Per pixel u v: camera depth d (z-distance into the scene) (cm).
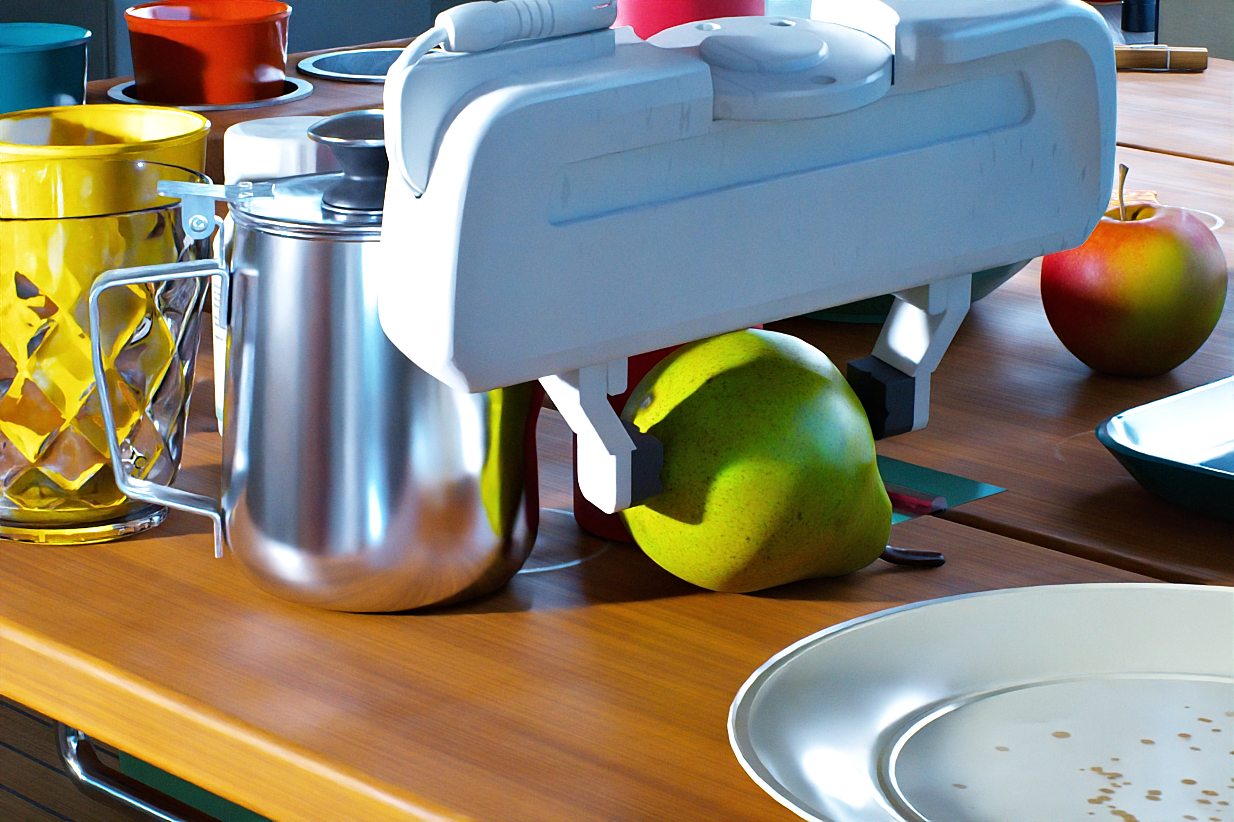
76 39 138.1
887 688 74.9
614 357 78.1
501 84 74.7
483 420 82.3
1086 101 82.7
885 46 80.2
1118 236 104.8
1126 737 72.9
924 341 84.6
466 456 82.1
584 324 77.1
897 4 80.3
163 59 144.3
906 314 85.4
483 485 82.6
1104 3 279.4
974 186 82.2
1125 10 264.4
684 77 76.2
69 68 138.1
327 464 81.5
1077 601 79.1
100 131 102.6
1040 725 73.6
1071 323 105.8
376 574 82.0
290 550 82.4
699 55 79.2
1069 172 83.7
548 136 74.7
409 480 81.6
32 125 101.8
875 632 76.8
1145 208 107.4
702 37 80.5
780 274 79.8
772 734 70.5
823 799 67.2
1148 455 90.5
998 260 83.6
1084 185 84.1
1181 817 68.2
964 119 81.6
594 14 75.6
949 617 78.0
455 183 74.1
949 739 72.8
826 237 80.2
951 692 75.5
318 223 80.3
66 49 137.7
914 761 71.5
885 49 79.7
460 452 82.0
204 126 98.8
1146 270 104.2
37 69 136.9
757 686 72.9
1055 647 77.6
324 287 80.7
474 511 82.6
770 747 69.7
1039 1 80.7
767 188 78.7
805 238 79.8
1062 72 82.1
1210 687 76.0
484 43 74.4
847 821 65.7
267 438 82.1
